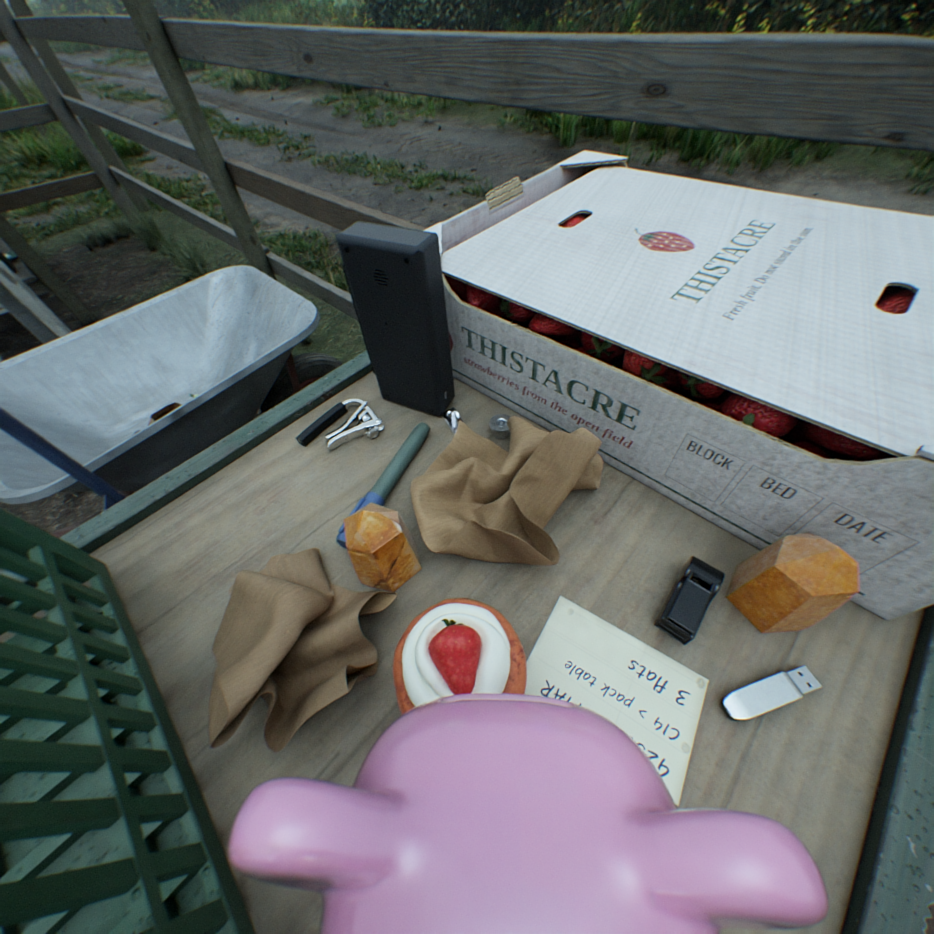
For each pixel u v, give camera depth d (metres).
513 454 0.312
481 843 0.087
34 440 0.682
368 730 0.246
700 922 0.083
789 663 0.255
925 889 0.189
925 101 0.434
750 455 0.259
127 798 0.181
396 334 0.345
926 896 0.188
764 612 0.257
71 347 1.157
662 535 0.313
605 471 0.354
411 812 0.092
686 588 0.264
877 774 0.222
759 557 0.264
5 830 0.134
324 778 0.233
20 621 0.201
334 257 2.683
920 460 0.201
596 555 0.307
